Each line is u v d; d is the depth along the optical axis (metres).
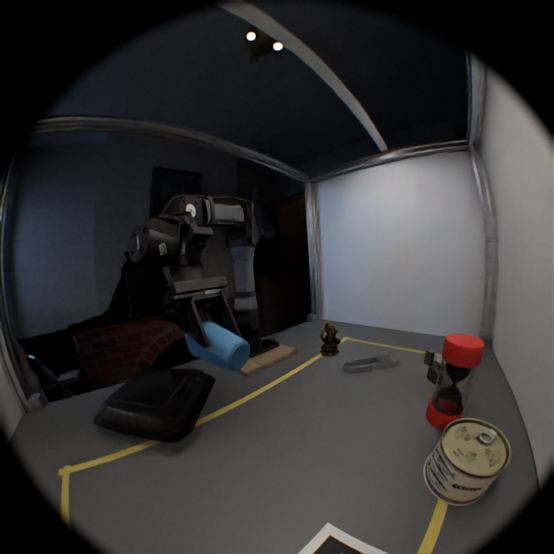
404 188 0.615
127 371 1.131
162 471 0.178
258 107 1.147
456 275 0.551
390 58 0.494
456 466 0.109
